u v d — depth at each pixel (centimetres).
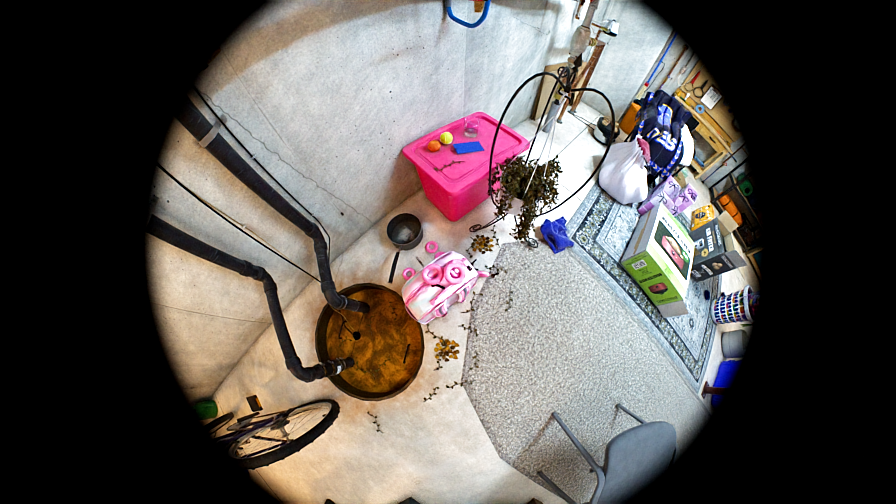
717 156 119.3
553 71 129.7
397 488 61.6
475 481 65.2
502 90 112.8
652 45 85.0
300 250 86.1
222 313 58.7
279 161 51.4
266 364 84.9
